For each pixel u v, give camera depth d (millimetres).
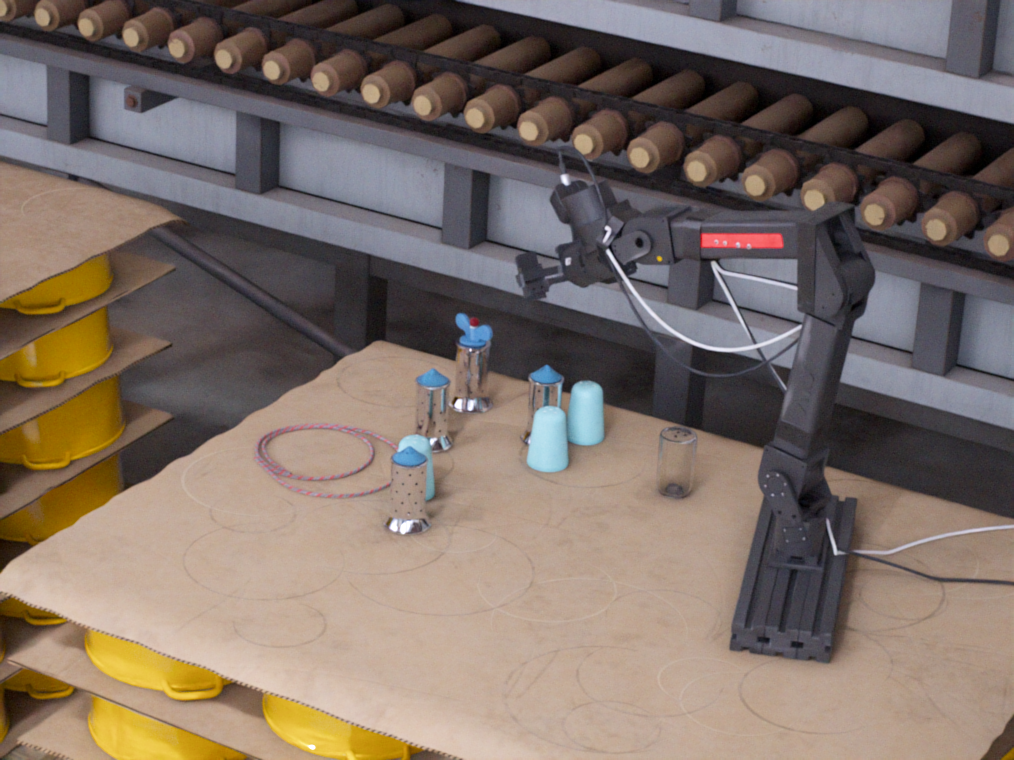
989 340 4475
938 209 4002
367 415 3756
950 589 3370
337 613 3248
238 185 5113
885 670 3181
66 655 3356
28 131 5367
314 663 3139
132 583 3291
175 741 3325
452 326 5975
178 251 5268
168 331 5882
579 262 3378
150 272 4106
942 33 4331
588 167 3326
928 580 3389
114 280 4072
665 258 3277
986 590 3371
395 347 3972
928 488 5350
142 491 3515
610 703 3088
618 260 3339
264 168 5082
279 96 4658
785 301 4654
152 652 3275
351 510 3494
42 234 3914
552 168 4408
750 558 3337
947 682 3161
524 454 3666
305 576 3328
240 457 3619
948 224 4001
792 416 3250
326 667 3133
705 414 5618
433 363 3924
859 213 4448
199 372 5695
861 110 4454
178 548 3378
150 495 3506
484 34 4699
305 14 4751
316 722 3163
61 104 5277
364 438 3680
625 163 4650
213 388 5626
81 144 5309
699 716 3070
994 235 3955
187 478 3555
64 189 4083
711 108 4384
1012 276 4053
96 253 3894
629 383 5742
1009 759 3439
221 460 3608
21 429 4036
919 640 3249
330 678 3115
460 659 3163
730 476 3633
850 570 3404
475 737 3019
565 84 4372
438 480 3584
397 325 5967
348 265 5450
